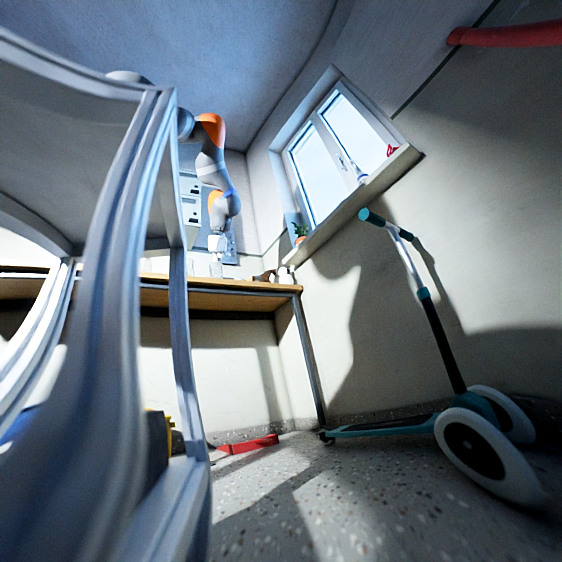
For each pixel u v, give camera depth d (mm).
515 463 349
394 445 595
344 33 1248
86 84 255
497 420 455
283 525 367
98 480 95
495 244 594
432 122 773
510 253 560
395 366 855
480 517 341
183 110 742
